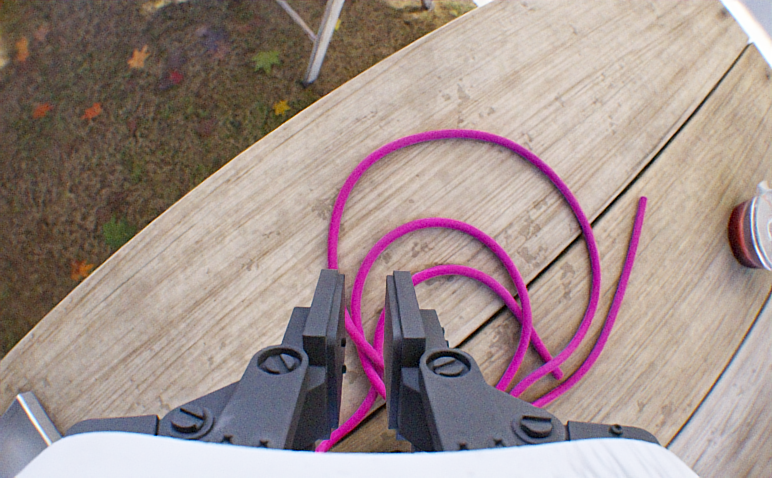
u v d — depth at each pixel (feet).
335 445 0.632
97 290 0.637
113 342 0.623
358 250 0.691
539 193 0.737
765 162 0.824
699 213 0.768
